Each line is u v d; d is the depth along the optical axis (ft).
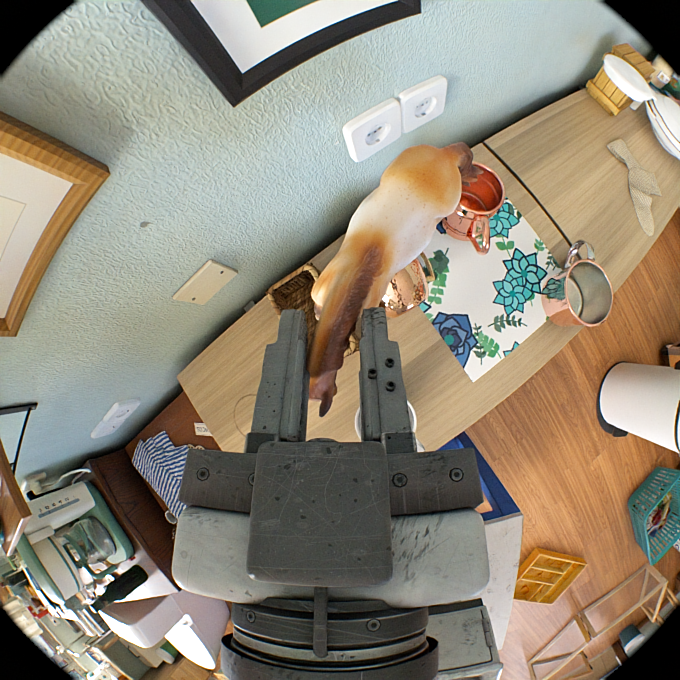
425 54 0.784
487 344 1.603
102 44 0.255
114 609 2.617
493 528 1.448
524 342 1.566
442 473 0.288
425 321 1.669
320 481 0.221
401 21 0.589
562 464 3.687
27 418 0.932
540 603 3.382
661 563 2.857
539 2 0.519
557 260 1.522
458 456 0.299
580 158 1.455
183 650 3.405
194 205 0.929
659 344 3.315
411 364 1.681
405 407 0.379
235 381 1.863
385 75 0.831
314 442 0.248
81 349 1.069
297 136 0.933
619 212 1.408
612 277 1.440
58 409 1.241
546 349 1.539
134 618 2.543
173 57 0.406
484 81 1.090
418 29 0.643
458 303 1.633
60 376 1.067
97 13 0.177
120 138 0.509
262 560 0.178
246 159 0.894
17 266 0.500
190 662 4.675
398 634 0.177
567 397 3.706
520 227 1.561
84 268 0.765
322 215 1.589
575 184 1.476
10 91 0.168
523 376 1.565
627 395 2.852
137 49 0.326
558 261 1.521
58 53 0.193
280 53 0.539
